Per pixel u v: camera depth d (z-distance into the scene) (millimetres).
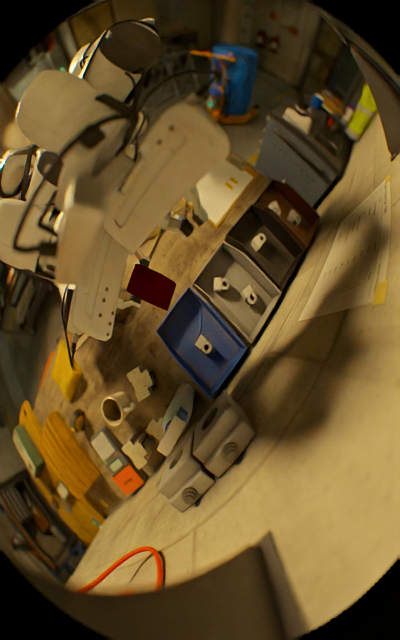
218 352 569
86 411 551
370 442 65
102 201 82
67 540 907
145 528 234
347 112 639
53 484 500
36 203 169
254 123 1621
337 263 273
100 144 98
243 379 424
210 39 1550
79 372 556
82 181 72
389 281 112
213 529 134
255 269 533
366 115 303
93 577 113
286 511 90
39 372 1336
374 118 266
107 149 120
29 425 532
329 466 87
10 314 1400
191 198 195
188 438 287
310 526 62
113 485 520
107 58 66
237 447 209
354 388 110
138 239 238
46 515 942
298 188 830
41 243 86
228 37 889
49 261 145
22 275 1447
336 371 147
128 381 564
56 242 97
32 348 1360
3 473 644
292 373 235
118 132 114
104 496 511
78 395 556
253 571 50
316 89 1931
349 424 94
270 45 1159
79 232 85
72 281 127
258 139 1584
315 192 750
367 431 73
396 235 111
